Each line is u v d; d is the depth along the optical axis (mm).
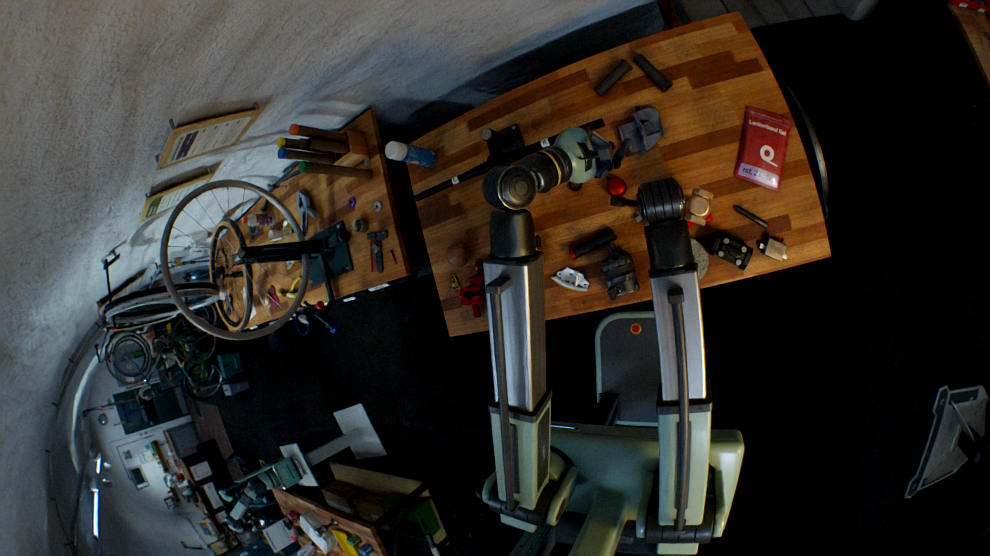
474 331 1179
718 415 1520
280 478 2101
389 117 1518
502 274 506
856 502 1029
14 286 392
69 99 266
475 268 1147
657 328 477
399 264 1307
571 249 957
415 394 2518
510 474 592
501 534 2317
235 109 869
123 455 5122
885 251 981
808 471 1238
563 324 1902
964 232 620
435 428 2470
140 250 1459
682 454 449
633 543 702
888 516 852
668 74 775
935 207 749
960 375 642
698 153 777
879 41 690
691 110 765
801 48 1043
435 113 1621
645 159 849
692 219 684
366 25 800
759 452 1400
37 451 873
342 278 1486
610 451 726
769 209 704
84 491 2212
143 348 4399
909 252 891
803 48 1037
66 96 252
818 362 1227
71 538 1030
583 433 783
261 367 3838
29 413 744
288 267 1694
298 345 3263
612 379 1538
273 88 886
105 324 1589
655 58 783
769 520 1346
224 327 4380
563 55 1291
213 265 1976
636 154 859
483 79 1395
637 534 540
